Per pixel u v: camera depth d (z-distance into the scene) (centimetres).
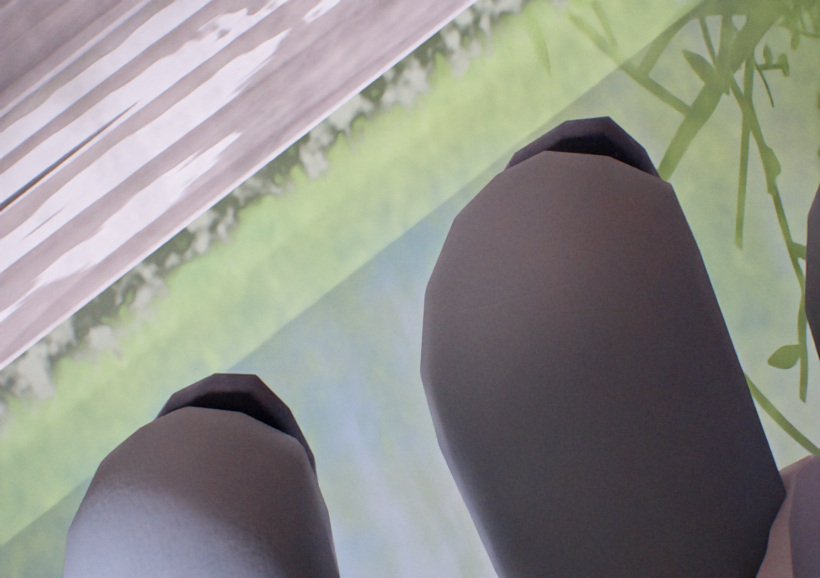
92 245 50.6
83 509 17.0
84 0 47.0
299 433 17.9
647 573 15.9
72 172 50.1
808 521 16.3
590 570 16.0
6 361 50.9
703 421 15.9
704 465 15.9
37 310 50.7
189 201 50.8
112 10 47.1
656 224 16.1
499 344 15.8
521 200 16.2
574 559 16.0
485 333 15.9
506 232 16.1
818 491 16.7
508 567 16.5
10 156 49.7
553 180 16.2
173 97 50.2
